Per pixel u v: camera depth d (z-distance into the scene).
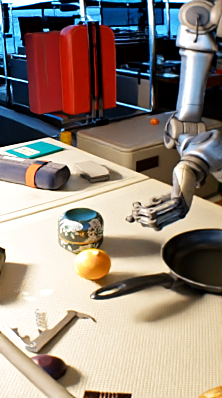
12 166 1.147
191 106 1.115
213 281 0.678
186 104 1.119
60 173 1.096
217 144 0.814
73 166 1.228
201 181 0.888
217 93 5.526
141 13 5.146
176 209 0.756
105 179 1.145
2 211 1.018
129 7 5.066
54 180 1.083
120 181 1.139
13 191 1.124
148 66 4.151
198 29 1.040
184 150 1.068
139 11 5.136
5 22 6.476
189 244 0.787
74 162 1.293
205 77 1.092
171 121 1.158
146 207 0.811
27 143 1.499
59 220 0.817
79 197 1.065
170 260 0.744
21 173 1.125
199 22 1.025
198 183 0.889
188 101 1.115
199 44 1.054
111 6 4.943
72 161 1.302
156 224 0.758
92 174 1.139
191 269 0.722
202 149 0.816
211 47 1.048
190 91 1.106
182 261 0.750
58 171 1.097
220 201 2.725
